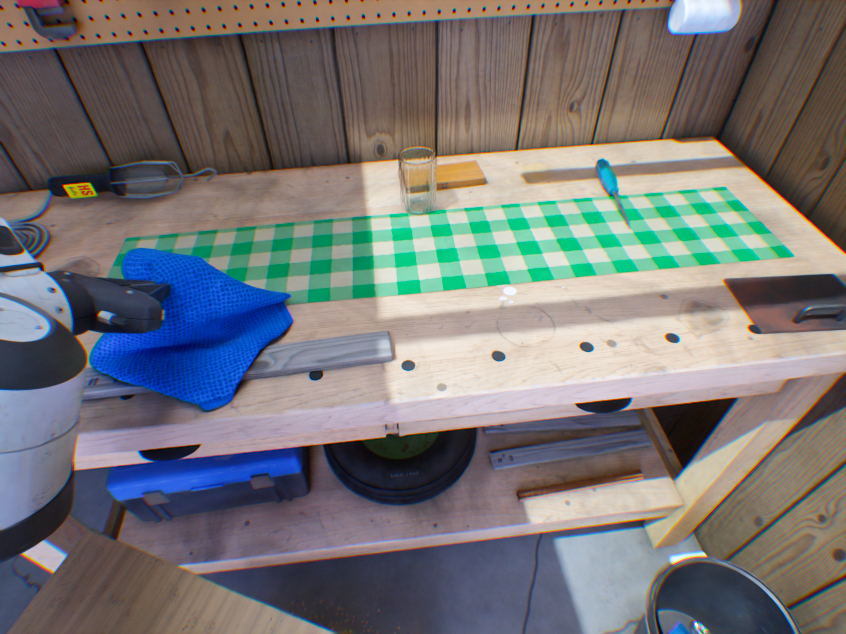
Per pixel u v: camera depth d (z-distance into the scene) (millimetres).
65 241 867
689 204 890
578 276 762
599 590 1231
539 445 1228
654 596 983
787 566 998
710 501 1095
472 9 831
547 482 1176
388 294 746
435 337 685
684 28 836
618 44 921
